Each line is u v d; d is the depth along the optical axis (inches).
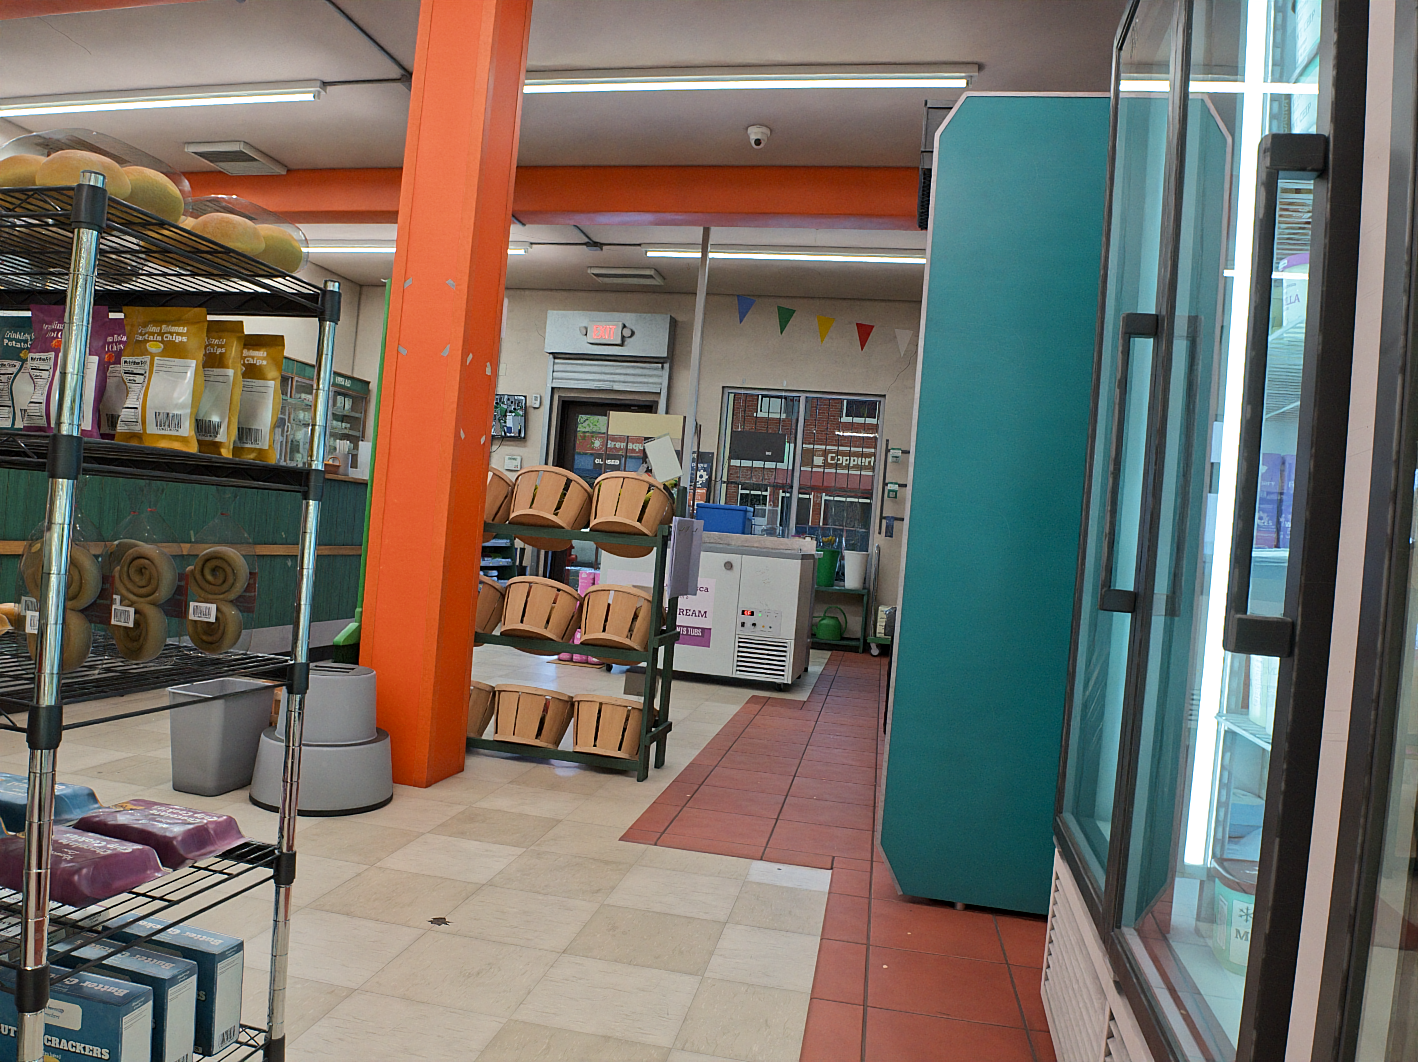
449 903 89.73
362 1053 63.03
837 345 350.57
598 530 143.86
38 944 38.22
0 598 138.30
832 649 337.25
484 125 126.99
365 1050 63.43
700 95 196.68
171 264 50.58
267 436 53.00
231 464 51.34
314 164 254.11
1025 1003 77.88
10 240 51.72
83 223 37.97
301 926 81.50
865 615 334.80
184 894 85.39
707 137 217.69
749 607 234.66
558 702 146.81
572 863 103.68
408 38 181.32
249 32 182.46
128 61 197.82
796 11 161.53
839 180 227.90
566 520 145.42
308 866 95.39
